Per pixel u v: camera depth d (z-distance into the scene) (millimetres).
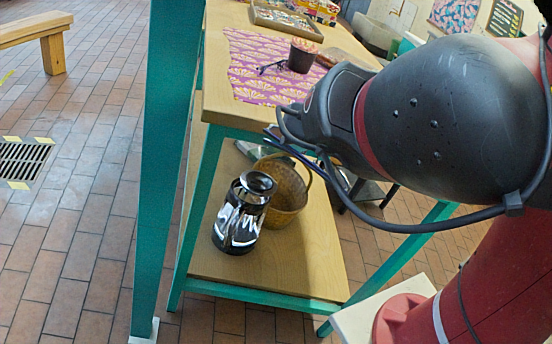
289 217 1119
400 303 406
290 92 624
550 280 132
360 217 200
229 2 1059
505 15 893
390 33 2883
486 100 75
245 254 1136
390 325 387
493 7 1009
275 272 1111
